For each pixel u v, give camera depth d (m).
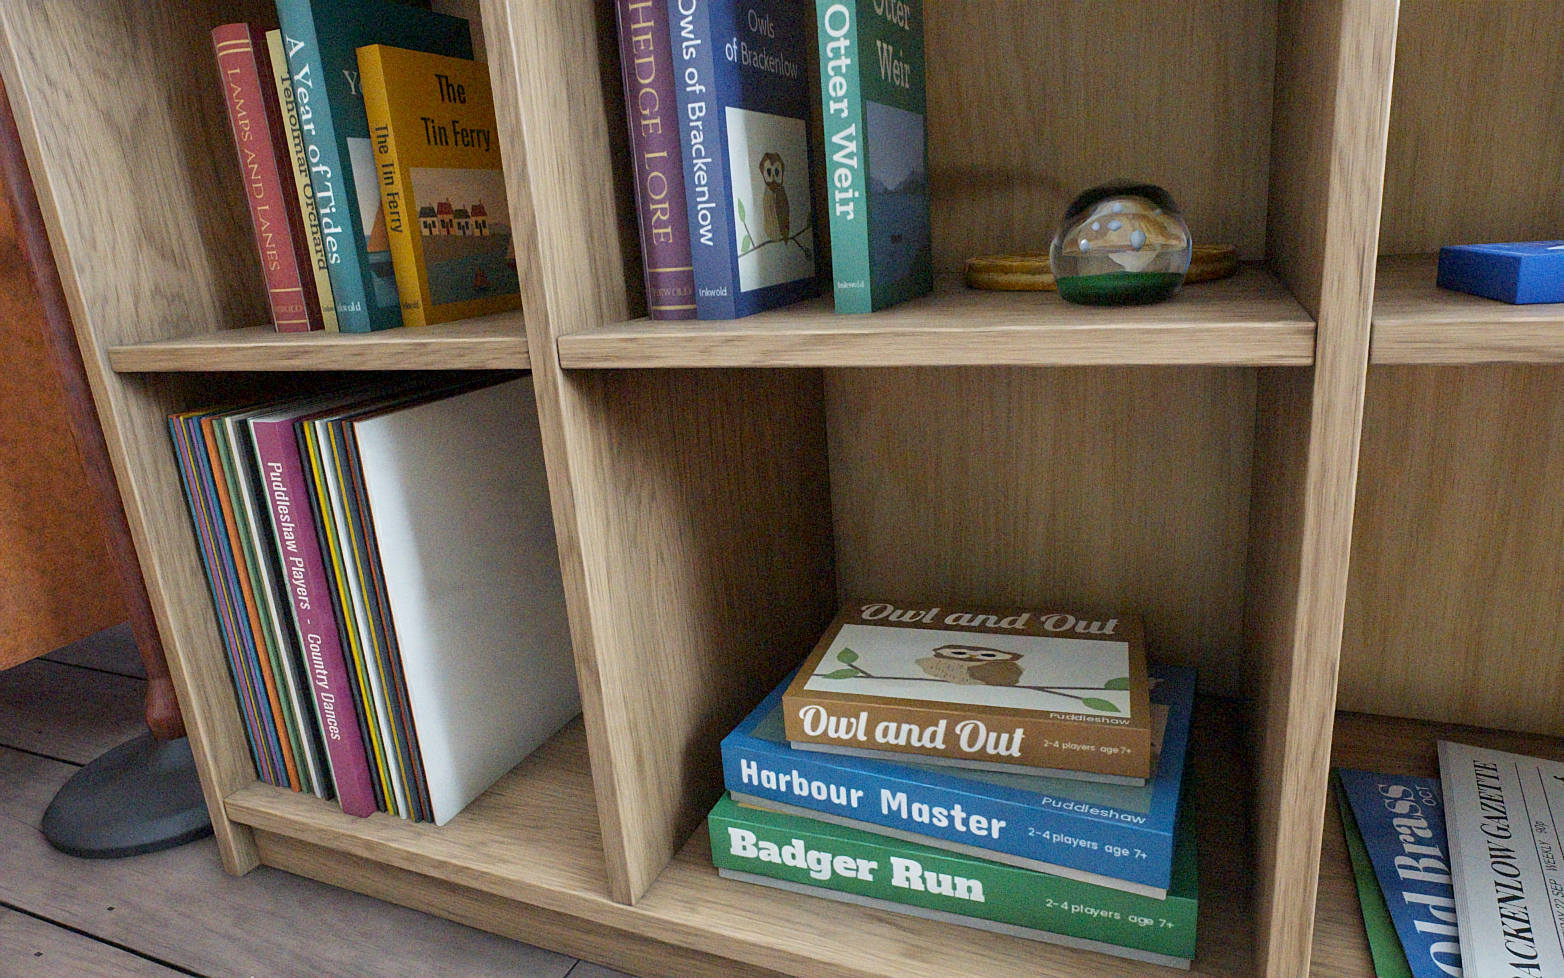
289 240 0.652
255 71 0.622
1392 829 0.606
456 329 0.593
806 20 0.784
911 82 0.560
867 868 0.575
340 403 0.689
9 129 0.748
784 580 0.803
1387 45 0.329
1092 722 0.529
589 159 0.527
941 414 0.833
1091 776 0.538
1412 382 0.684
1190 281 0.552
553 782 0.747
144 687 1.138
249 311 0.759
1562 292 0.363
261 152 0.636
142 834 0.811
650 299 0.553
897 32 0.532
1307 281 0.406
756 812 0.609
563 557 0.543
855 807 0.576
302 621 0.678
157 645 0.869
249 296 0.759
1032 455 0.811
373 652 0.677
